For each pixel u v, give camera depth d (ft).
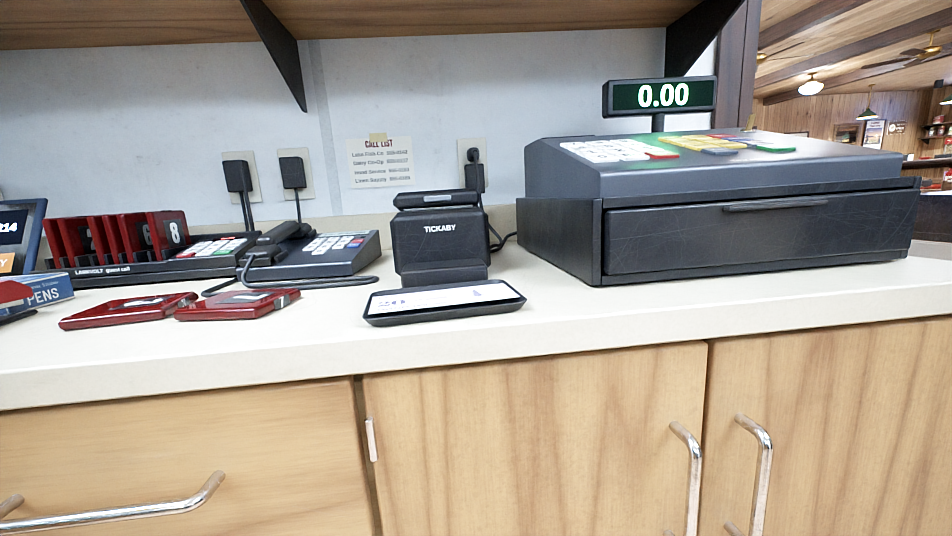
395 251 1.788
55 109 2.682
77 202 2.821
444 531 1.349
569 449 1.325
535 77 2.933
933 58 18.776
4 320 1.548
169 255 2.272
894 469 1.483
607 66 2.965
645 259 1.434
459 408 1.251
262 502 1.257
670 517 1.431
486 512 1.348
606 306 1.269
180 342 1.197
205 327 1.335
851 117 29.326
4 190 2.760
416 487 1.300
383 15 2.431
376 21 2.506
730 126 3.099
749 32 3.100
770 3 12.711
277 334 1.211
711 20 2.470
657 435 1.346
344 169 2.946
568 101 2.993
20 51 2.590
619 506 1.397
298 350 1.131
